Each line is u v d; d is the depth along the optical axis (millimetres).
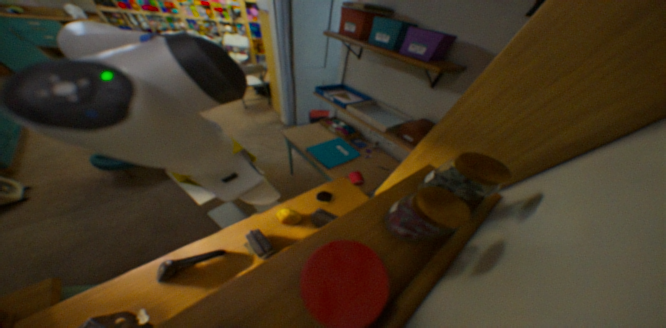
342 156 1274
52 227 1270
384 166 1282
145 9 2759
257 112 2844
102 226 1322
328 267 190
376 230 288
